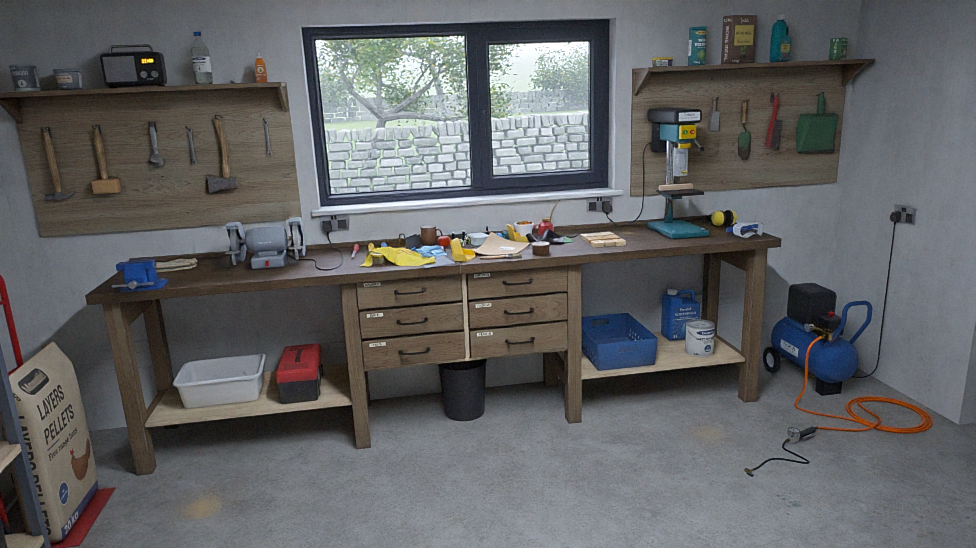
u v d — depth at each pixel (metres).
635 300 3.925
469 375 3.433
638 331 3.708
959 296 3.214
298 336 3.645
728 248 3.284
